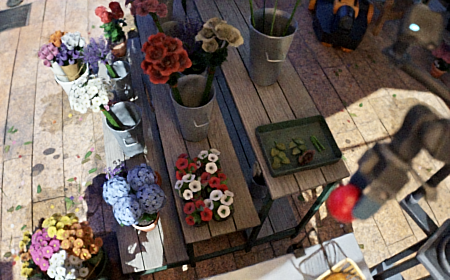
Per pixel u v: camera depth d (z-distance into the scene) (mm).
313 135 1198
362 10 2729
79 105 1292
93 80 1319
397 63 706
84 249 1208
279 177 1105
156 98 1585
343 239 913
